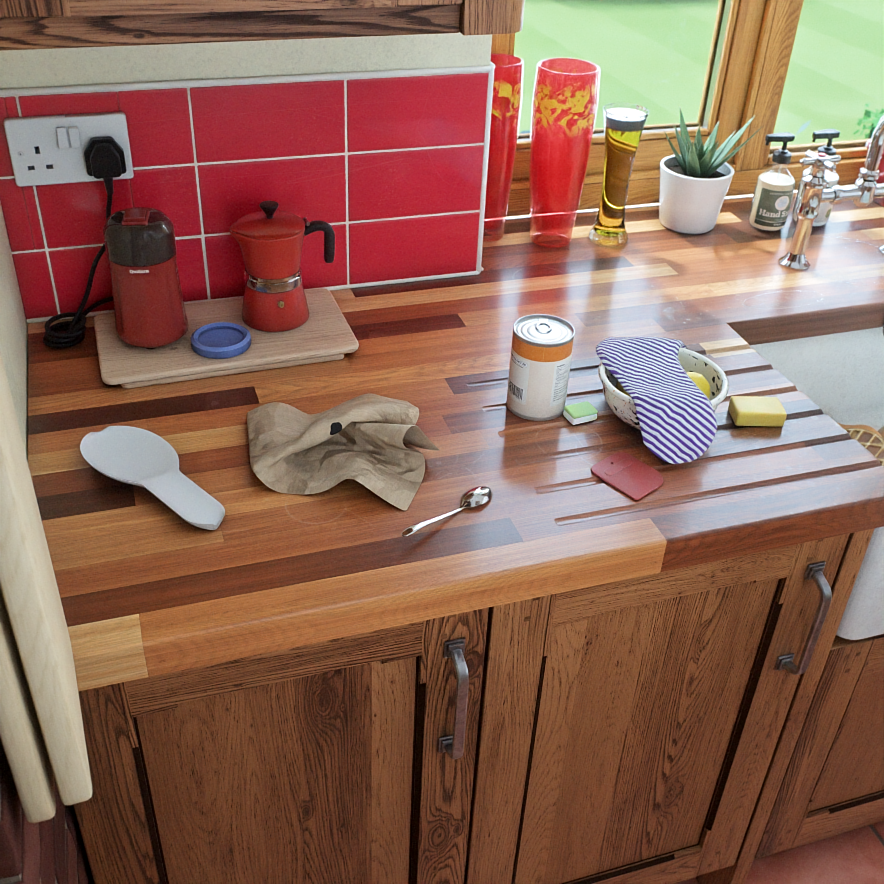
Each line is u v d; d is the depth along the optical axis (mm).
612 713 1302
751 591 1250
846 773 1590
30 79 1263
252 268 1357
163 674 1009
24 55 1246
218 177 1398
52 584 800
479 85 1441
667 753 1396
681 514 1133
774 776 1502
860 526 1189
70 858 1034
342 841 1274
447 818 1302
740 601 1254
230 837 1200
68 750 734
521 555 1066
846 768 1581
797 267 1667
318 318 1434
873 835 1856
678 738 1383
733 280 1629
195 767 1112
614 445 1242
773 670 1347
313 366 1360
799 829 1627
